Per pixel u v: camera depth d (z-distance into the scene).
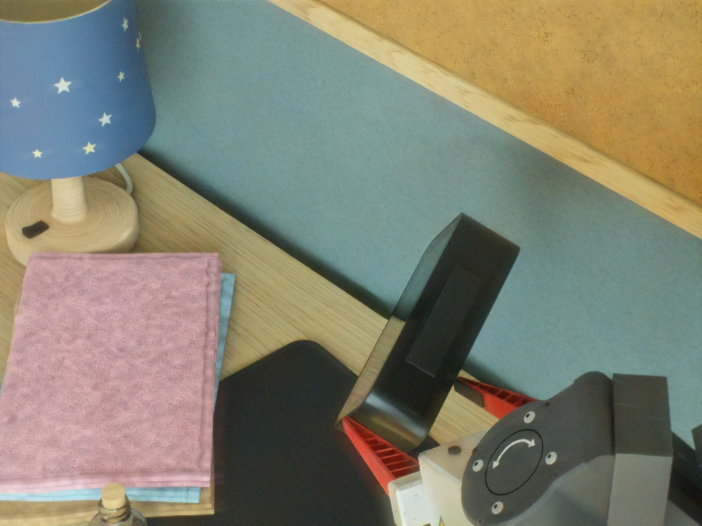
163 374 1.243
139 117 1.300
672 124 1.025
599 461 0.634
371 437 0.875
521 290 1.229
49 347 1.270
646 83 1.026
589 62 1.053
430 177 1.247
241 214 1.466
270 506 1.174
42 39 1.214
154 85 1.474
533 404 0.681
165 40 1.428
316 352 1.296
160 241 1.406
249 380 1.271
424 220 1.277
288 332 1.319
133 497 1.165
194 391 1.227
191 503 1.164
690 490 0.687
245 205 1.454
